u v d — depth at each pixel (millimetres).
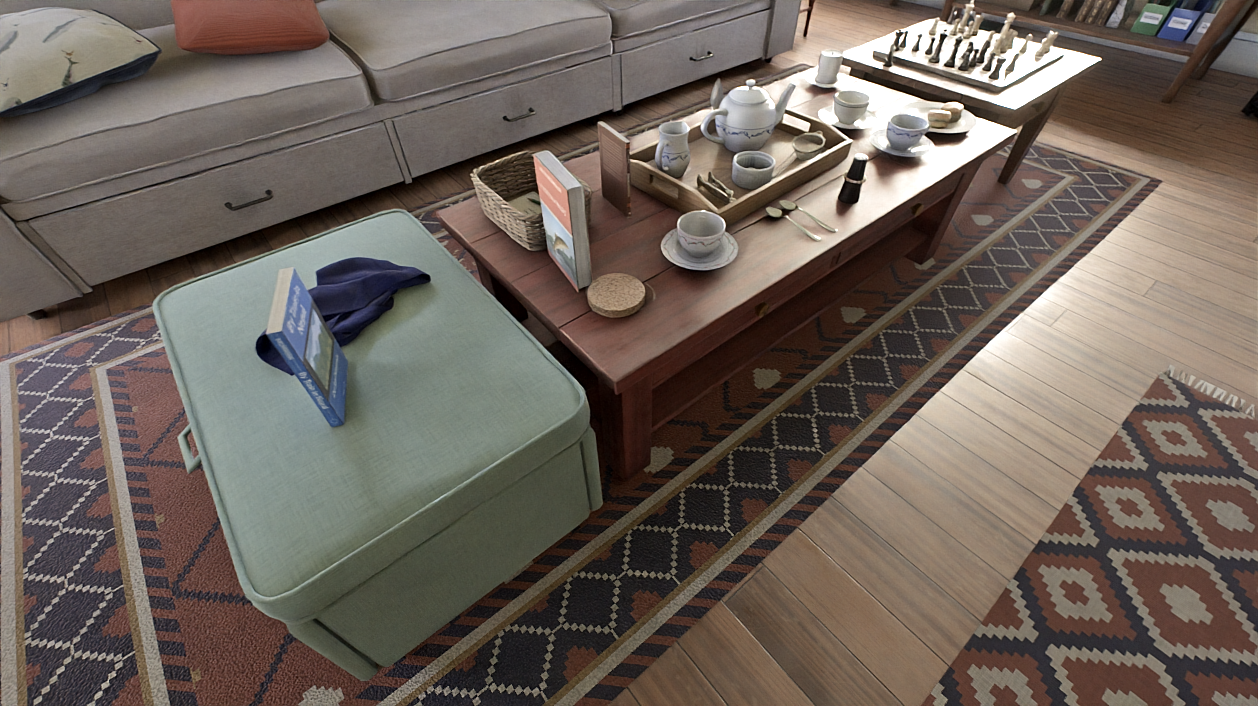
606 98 2228
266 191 1629
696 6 2251
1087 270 1623
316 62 1618
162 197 1482
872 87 1582
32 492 1140
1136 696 872
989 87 1511
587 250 912
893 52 1626
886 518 1085
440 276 975
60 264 1429
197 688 889
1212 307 1505
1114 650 917
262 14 1530
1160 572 1005
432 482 694
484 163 2120
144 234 1503
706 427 1235
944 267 1632
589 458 875
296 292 684
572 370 1225
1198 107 2394
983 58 1599
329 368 739
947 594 984
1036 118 1786
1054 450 1192
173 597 989
